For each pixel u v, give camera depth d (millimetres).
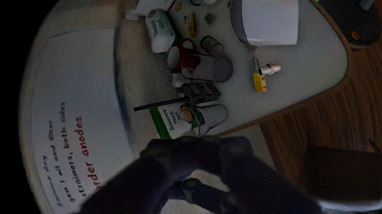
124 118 282
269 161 970
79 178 143
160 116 361
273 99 293
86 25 201
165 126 357
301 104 244
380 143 357
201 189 88
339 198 211
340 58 159
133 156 304
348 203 176
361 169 251
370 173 197
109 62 305
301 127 867
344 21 280
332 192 246
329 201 230
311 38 189
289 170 1001
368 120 452
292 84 253
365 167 244
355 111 534
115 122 291
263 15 145
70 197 89
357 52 402
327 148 508
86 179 161
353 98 530
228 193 84
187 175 124
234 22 183
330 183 284
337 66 170
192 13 362
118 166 257
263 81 280
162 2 376
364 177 206
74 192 109
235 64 333
